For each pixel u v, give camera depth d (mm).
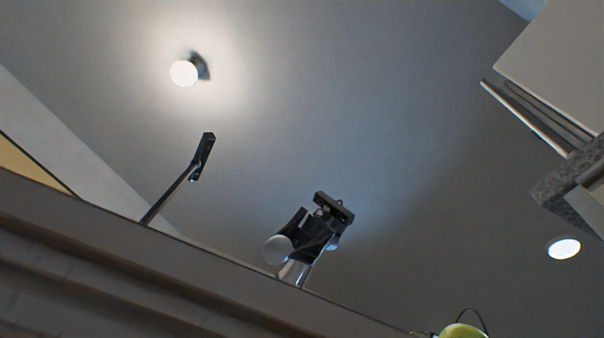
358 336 207
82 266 171
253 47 1744
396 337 220
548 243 2273
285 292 206
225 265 201
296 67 1778
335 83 1803
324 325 201
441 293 2753
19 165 1853
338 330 203
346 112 1896
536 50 556
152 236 193
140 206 2481
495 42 1585
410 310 2949
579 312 2675
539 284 2540
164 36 1769
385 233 2425
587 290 2513
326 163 2123
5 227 169
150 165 2322
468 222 2265
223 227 2609
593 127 384
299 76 1806
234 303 185
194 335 179
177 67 1631
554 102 461
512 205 2135
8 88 1980
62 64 1943
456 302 2799
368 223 2388
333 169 2144
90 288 165
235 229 2605
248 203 2420
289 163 2160
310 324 197
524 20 1516
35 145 1990
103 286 168
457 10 1526
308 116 1942
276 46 1726
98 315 166
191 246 200
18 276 162
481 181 2057
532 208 2129
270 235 2595
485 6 1502
